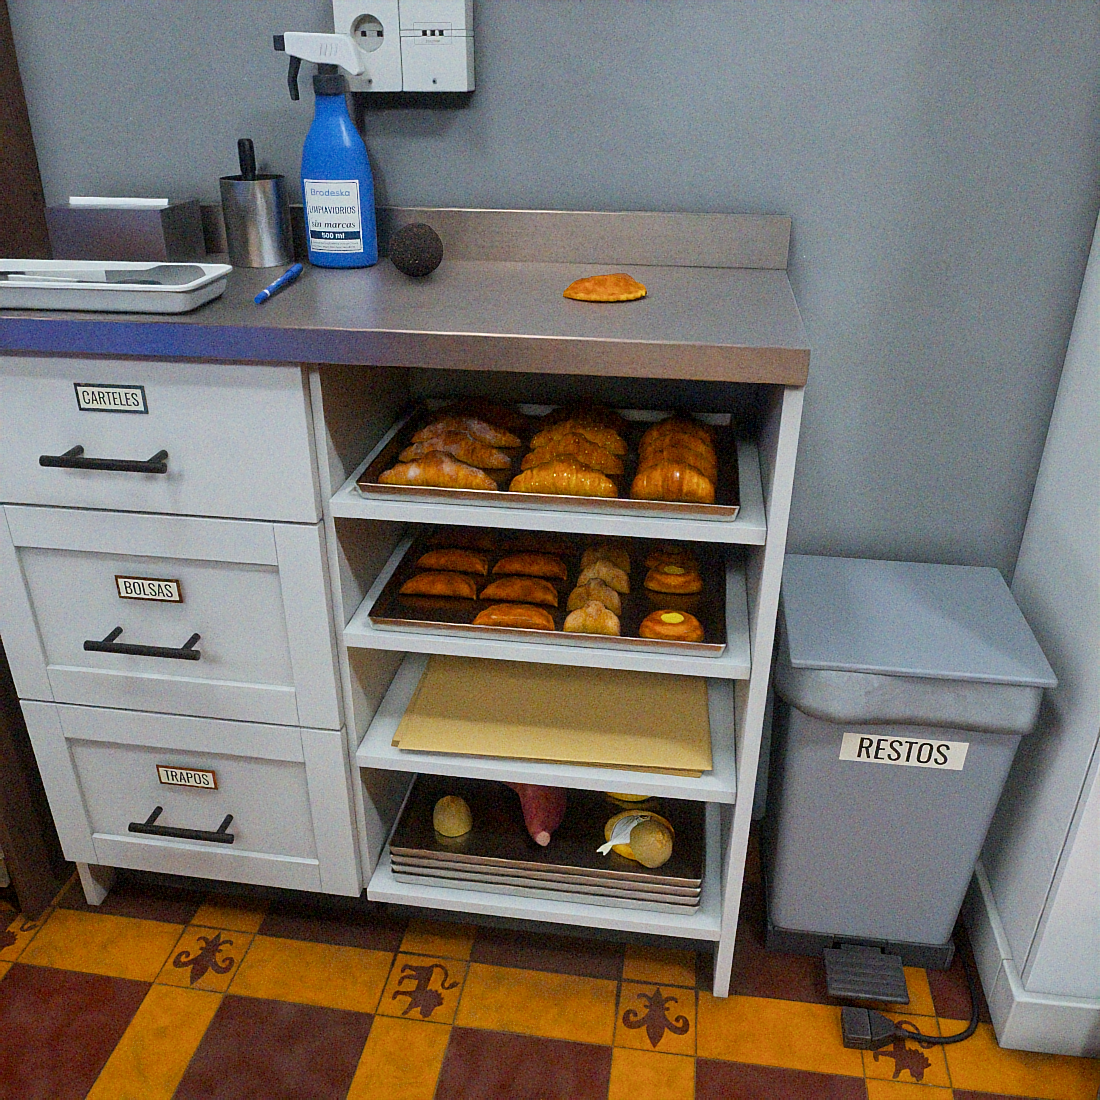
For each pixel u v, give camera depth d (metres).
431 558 1.244
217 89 1.205
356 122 1.199
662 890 1.236
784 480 0.957
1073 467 1.148
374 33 1.129
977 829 1.201
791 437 0.937
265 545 1.077
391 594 1.188
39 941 1.357
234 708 1.186
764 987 1.296
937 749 1.153
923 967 1.320
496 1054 1.209
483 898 1.278
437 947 1.353
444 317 0.970
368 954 1.343
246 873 1.311
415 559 1.274
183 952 1.344
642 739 1.208
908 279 1.186
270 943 1.359
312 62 1.096
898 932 1.303
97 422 1.040
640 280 1.127
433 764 1.189
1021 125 1.095
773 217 1.160
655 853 1.240
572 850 1.287
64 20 1.195
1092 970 1.151
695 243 1.185
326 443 1.035
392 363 0.942
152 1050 1.210
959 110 1.098
